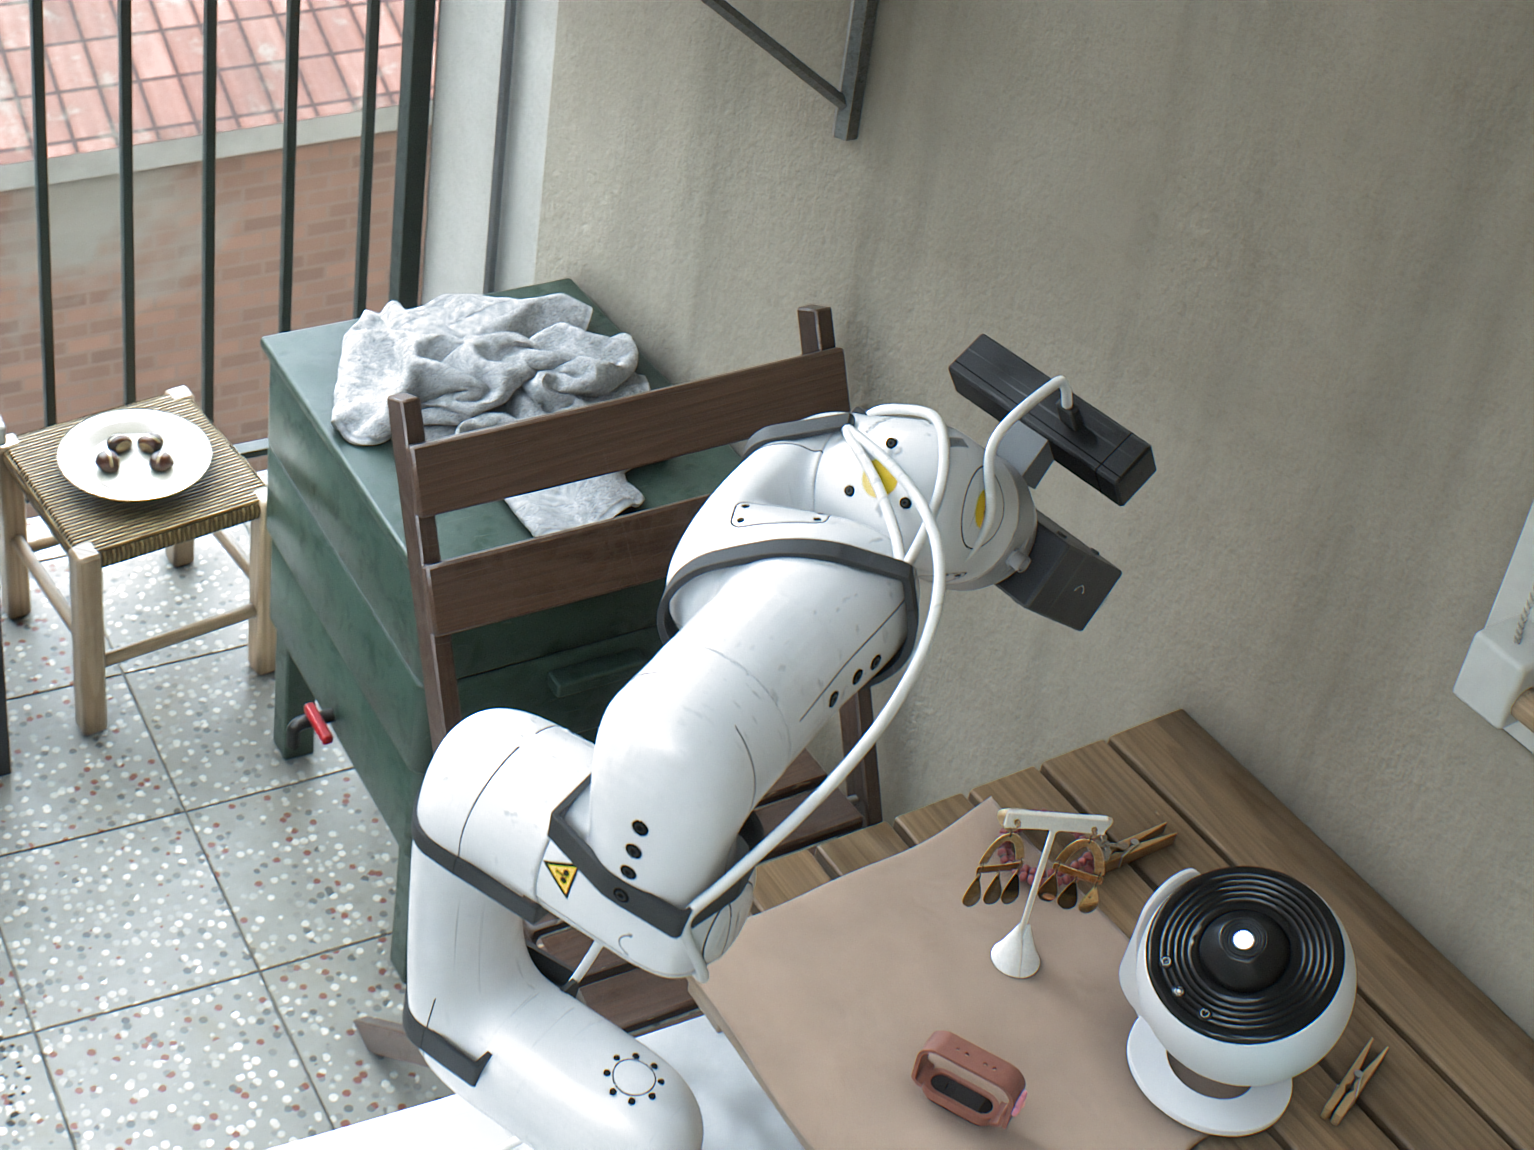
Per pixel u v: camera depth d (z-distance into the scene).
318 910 2.123
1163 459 1.408
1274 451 1.302
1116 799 1.322
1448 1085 1.082
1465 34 1.120
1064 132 1.478
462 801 0.930
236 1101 1.887
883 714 0.833
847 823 1.677
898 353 1.711
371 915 2.118
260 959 2.057
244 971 2.041
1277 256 1.285
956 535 0.967
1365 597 1.232
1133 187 1.412
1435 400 1.166
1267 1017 1.026
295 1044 1.955
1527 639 1.072
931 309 1.660
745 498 0.982
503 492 1.601
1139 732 1.383
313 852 2.202
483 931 0.994
